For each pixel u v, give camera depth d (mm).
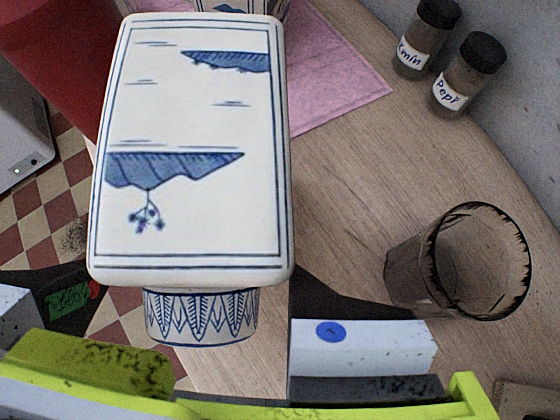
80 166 1218
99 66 167
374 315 87
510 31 232
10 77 994
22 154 1055
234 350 240
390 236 276
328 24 359
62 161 1224
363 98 322
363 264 267
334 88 324
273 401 73
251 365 237
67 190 1180
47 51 136
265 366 237
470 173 301
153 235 102
